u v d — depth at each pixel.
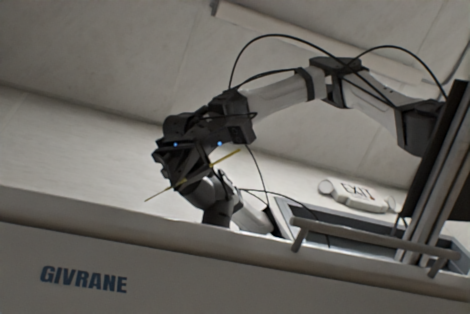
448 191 0.573
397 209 2.535
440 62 2.548
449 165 0.551
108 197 1.626
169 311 0.376
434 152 0.572
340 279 0.525
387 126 0.759
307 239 2.094
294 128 2.574
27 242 0.391
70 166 1.726
